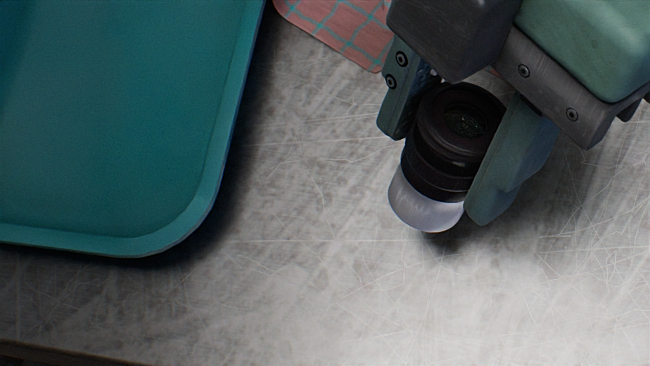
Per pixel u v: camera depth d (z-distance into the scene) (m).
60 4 0.523
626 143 0.501
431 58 0.329
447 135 0.398
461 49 0.319
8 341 0.458
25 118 0.497
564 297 0.470
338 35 0.521
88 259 0.474
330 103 0.507
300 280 0.471
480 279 0.473
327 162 0.495
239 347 0.458
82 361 0.470
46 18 0.520
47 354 0.468
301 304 0.467
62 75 0.507
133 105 0.501
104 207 0.480
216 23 0.520
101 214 0.478
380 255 0.477
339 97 0.508
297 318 0.464
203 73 0.508
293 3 0.525
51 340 0.458
